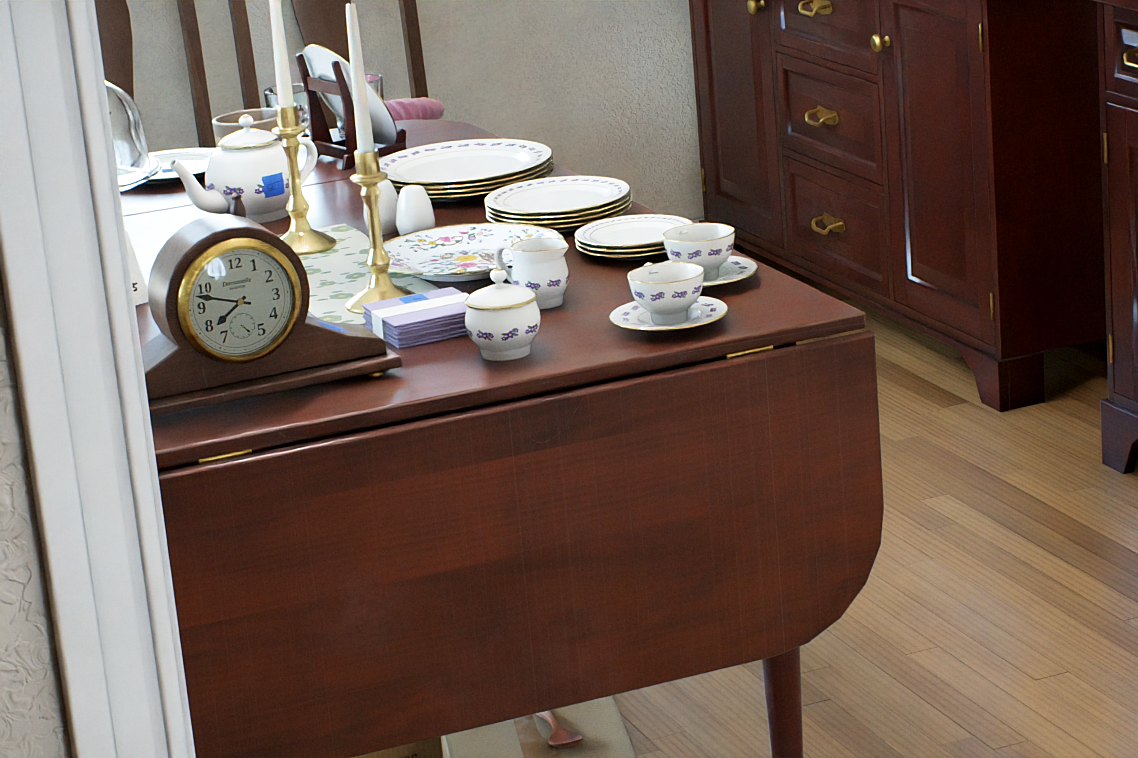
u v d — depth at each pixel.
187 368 3.208
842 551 3.424
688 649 3.378
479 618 3.264
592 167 6.513
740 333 3.338
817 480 3.387
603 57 6.456
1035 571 4.572
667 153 6.575
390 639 3.228
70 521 1.373
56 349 1.350
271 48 6.161
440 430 3.188
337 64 4.320
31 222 1.330
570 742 3.651
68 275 1.350
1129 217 4.819
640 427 3.281
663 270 3.418
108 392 1.374
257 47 6.149
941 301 5.522
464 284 3.656
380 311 3.449
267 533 3.140
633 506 3.303
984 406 5.399
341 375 3.263
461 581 3.244
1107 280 4.923
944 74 5.341
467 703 3.285
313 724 3.219
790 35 5.939
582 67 6.443
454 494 3.214
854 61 5.682
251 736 3.194
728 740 4.051
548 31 6.391
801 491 3.382
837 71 5.768
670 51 6.515
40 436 1.357
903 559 4.672
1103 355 5.644
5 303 1.350
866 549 3.436
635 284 3.352
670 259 3.545
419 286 3.660
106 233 1.351
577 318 3.458
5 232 1.327
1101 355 5.645
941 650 4.297
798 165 6.021
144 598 1.409
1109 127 4.824
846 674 4.241
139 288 3.702
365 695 3.234
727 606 3.383
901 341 5.851
